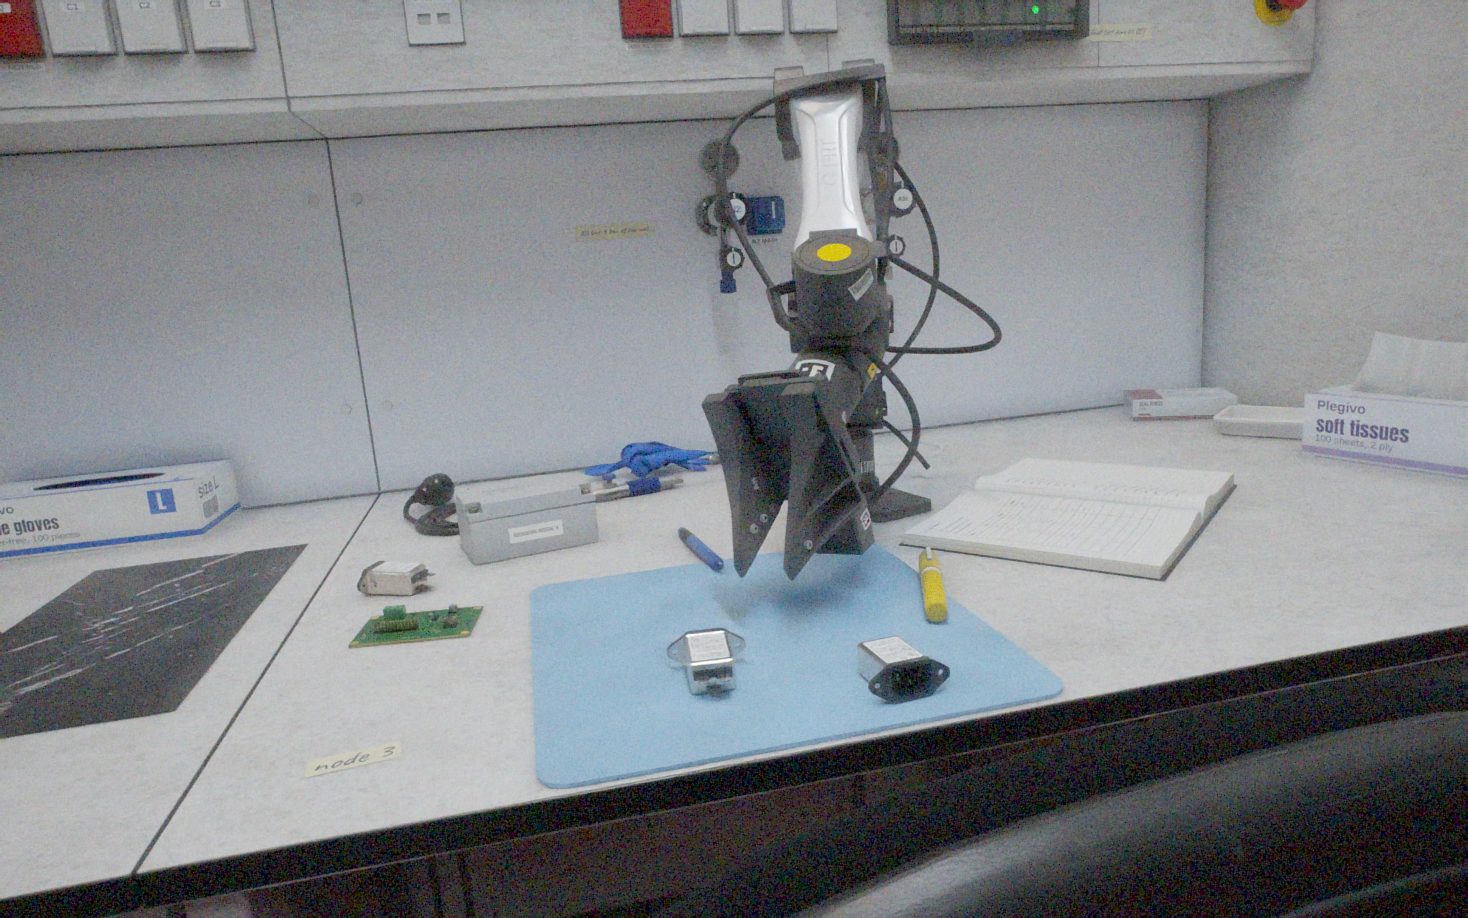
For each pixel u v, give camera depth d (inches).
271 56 35.13
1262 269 49.35
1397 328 42.02
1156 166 51.60
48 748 21.54
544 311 45.99
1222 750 8.55
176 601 31.42
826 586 27.92
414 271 44.33
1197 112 51.52
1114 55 42.39
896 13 39.08
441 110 37.98
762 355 48.79
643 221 46.17
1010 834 7.61
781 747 19.01
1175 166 51.85
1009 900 7.25
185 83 34.69
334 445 45.04
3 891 16.28
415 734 20.88
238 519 42.81
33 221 40.54
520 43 36.93
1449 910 8.78
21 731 22.42
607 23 37.48
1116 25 42.11
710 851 51.46
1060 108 49.75
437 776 19.01
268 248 42.77
